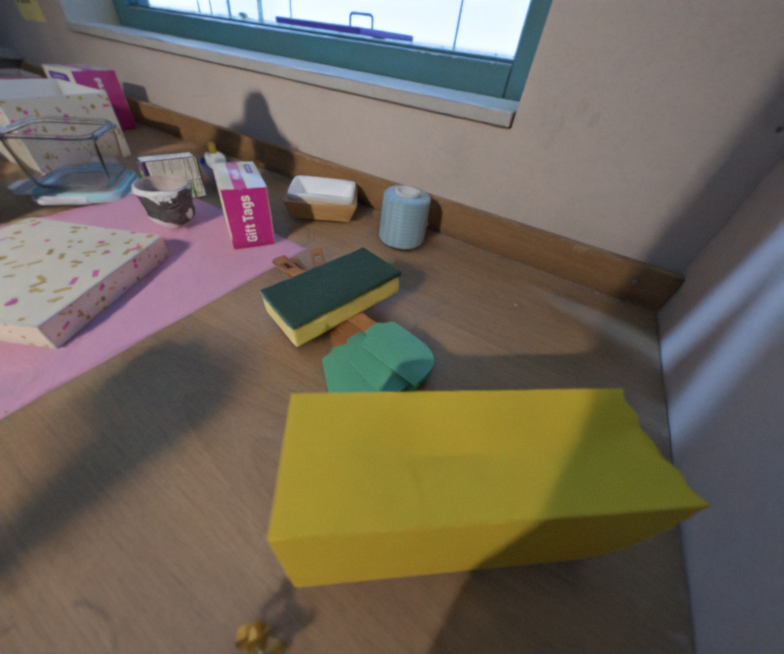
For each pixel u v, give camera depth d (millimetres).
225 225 518
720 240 390
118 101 800
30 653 164
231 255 455
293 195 527
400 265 483
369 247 514
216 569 197
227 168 466
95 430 252
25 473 225
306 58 715
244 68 646
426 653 179
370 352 320
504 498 140
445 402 174
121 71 879
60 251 369
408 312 402
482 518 132
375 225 576
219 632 177
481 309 423
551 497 142
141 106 854
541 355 369
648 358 385
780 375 227
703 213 406
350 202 541
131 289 379
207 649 172
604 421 178
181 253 446
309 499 130
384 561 158
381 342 323
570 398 185
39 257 357
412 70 615
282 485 133
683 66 351
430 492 140
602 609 202
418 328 382
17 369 284
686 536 239
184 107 821
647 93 376
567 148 444
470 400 176
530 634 190
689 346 348
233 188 414
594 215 470
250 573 197
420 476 146
